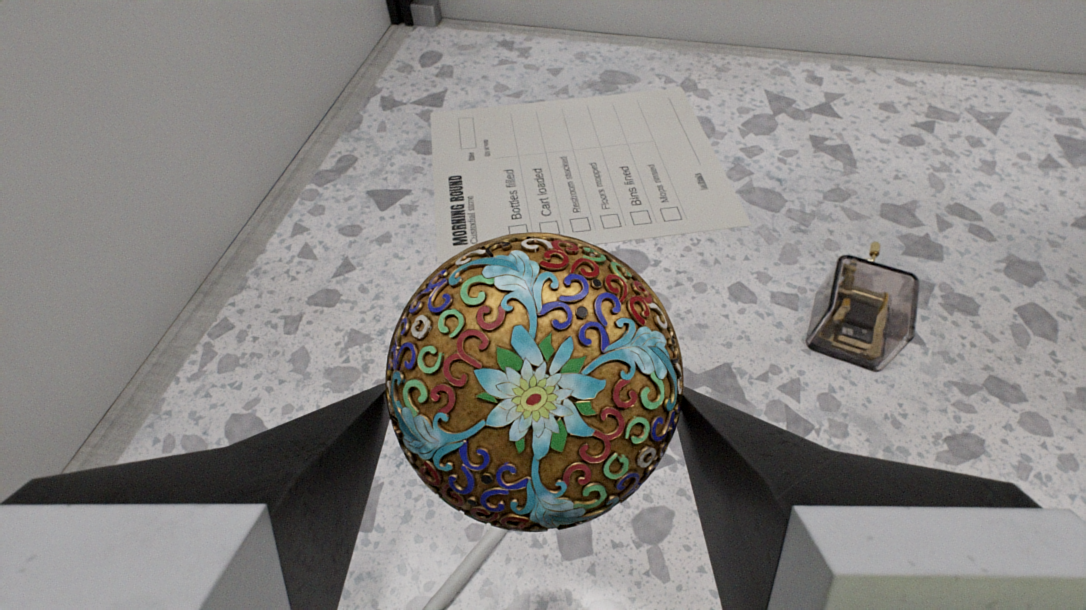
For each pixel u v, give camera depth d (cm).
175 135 41.0
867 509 7.3
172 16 39.3
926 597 6.5
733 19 64.3
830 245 47.3
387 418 13.0
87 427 37.9
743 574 9.0
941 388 39.2
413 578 32.4
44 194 32.8
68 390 36.1
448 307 11.2
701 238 48.0
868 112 58.1
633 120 57.8
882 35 62.5
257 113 49.1
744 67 63.4
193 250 44.4
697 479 11.5
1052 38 59.5
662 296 44.3
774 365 40.5
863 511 7.3
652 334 11.4
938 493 8.0
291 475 8.1
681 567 32.6
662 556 33.0
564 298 11.0
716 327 42.5
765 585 8.2
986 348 41.1
